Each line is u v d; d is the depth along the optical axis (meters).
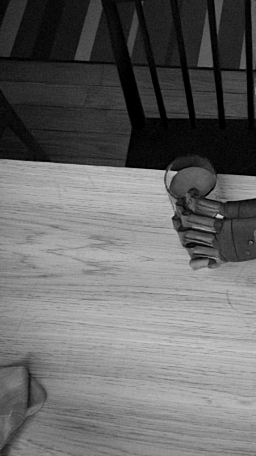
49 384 1.043
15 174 1.213
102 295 1.105
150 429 1.008
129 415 1.018
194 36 2.285
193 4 2.348
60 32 2.315
